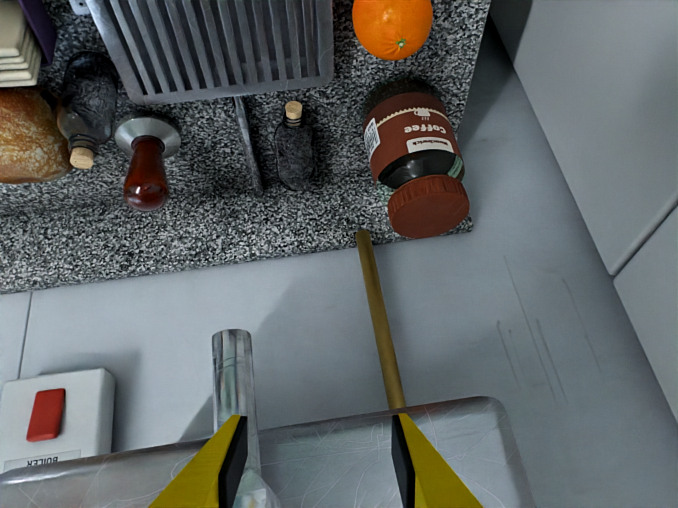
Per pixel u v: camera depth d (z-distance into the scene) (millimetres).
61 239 574
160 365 521
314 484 277
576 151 558
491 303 552
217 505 126
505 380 511
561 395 504
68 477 280
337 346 530
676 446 480
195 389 509
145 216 589
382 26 395
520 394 505
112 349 529
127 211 592
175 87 458
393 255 582
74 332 539
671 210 436
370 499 273
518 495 275
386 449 286
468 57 502
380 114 491
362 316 546
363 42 415
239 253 564
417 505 125
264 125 535
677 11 393
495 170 640
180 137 522
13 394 472
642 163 456
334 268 574
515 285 563
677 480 466
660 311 459
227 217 588
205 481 122
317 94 512
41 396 466
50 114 452
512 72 725
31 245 571
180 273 572
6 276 552
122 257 563
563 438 484
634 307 495
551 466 472
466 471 280
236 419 154
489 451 285
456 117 567
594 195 536
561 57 563
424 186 445
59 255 564
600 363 519
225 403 239
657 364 472
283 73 455
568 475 468
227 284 565
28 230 581
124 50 415
